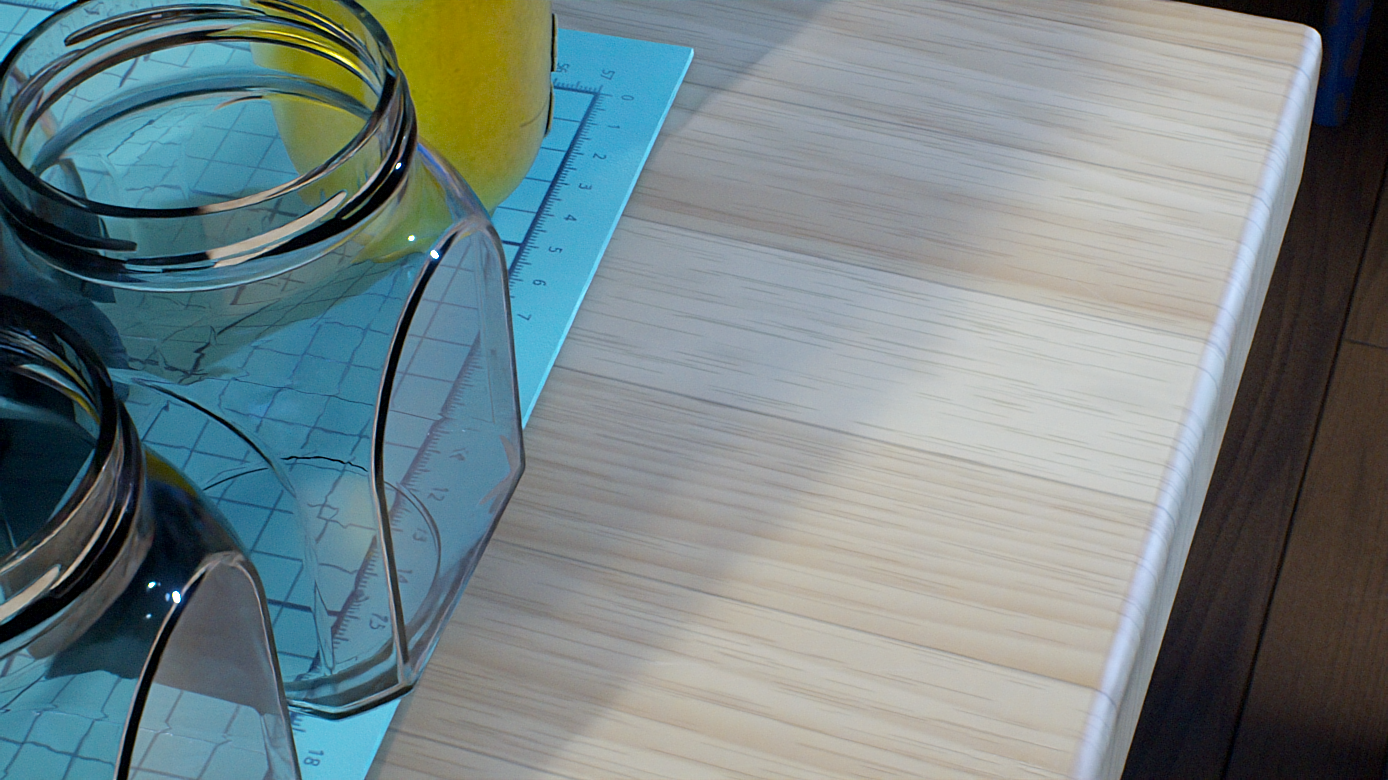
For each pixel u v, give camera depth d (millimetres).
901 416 499
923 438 494
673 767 441
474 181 508
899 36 583
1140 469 488
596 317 520
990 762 440
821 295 523
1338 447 1696
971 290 523
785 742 444
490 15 483
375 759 443
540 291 522
